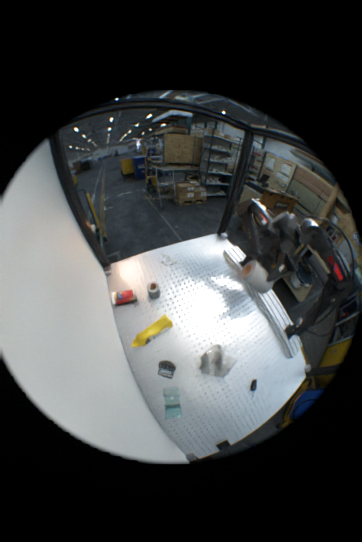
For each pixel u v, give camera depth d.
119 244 1.955
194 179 3.499
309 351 0.976
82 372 0.161
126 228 2.195
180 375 0.424
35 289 0.130
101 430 0.080
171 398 0.363
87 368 0.184
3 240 0.059
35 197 0.126
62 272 0.237
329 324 1.134
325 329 1.103
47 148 0.096
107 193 3.397
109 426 0.103
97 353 0.259
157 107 0.146
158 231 2.145
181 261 0.742
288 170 1.712
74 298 0.264
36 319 0.112
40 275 0.151
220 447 0.167
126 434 0.114
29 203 0.110
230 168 2.680
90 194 3.562
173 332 0.527
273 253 0.279
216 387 0.388
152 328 0.452
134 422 0.178
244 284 0.670
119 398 0.214
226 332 0.527
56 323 0.160
